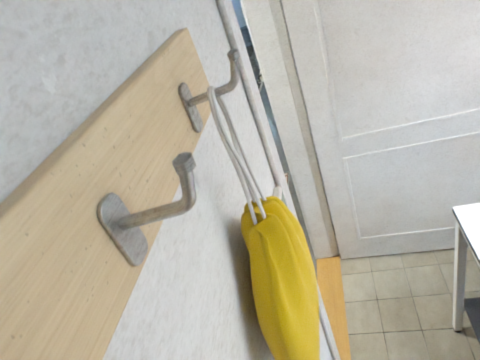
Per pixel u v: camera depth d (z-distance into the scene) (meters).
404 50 1.491
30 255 0.153
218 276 0.388
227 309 0.396
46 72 0.203
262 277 0.411
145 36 0.323
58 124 0.205
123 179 0.225
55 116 0.204
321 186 2.056
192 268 0.333
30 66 0.193
